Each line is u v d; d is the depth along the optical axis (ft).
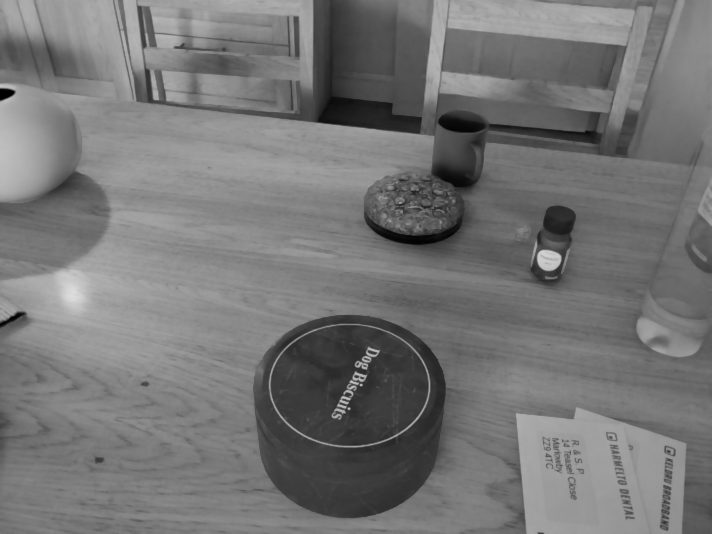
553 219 2.629
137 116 3.976
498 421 2.243
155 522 1.929
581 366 2.450
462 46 8.772
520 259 2.951
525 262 2.935
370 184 3.423
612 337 2.573
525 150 3.745
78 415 2.225
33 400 2.271
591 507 1.981
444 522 1.948
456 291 2.770
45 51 8.444
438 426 1.958
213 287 2.757
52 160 3.045
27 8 8.123
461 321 2.627
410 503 1.994
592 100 4.434
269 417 1.887
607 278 2.859
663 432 2.221
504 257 2.960
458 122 3.453
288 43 7.712
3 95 3.305
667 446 2.172
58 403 2.263
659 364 2.466
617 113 4.417
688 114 4.879
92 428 2.185
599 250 3.016
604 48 8.473
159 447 2.132
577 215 3.238
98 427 2.188
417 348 2.113
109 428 2.186
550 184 3.461
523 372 2.420
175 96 8.460
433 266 2.899
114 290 2.729
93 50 8.323
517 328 2.602
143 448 2.128
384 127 9.266
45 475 2.043
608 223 3.189
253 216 3.172
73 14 8.075
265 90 8.175
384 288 2.775
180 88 8.403
